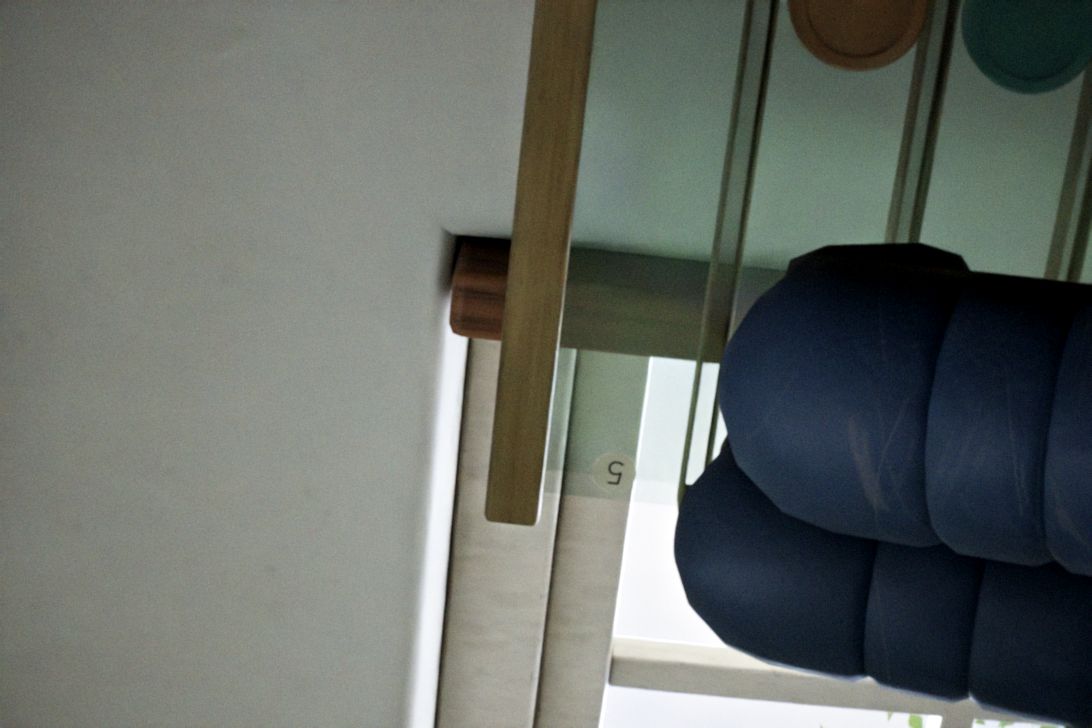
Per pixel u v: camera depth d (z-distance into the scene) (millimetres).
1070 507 78
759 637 99
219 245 665
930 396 80
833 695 1011
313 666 735
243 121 646
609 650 993
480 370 909
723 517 99
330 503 706
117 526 713
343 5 629
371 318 675
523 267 423
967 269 90
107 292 674
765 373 84
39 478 706
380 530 709
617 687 1013
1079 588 92
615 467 448
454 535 947
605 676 1000
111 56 638
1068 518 78
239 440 696
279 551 715
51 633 734
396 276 668
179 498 707
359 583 719
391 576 717
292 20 631
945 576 94
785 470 85
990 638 93
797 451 84
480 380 912
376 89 640
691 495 103
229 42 635
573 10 399
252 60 637
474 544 948
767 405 84
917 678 97
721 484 101
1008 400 78
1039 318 79
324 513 707
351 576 718
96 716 749
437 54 635
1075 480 77
